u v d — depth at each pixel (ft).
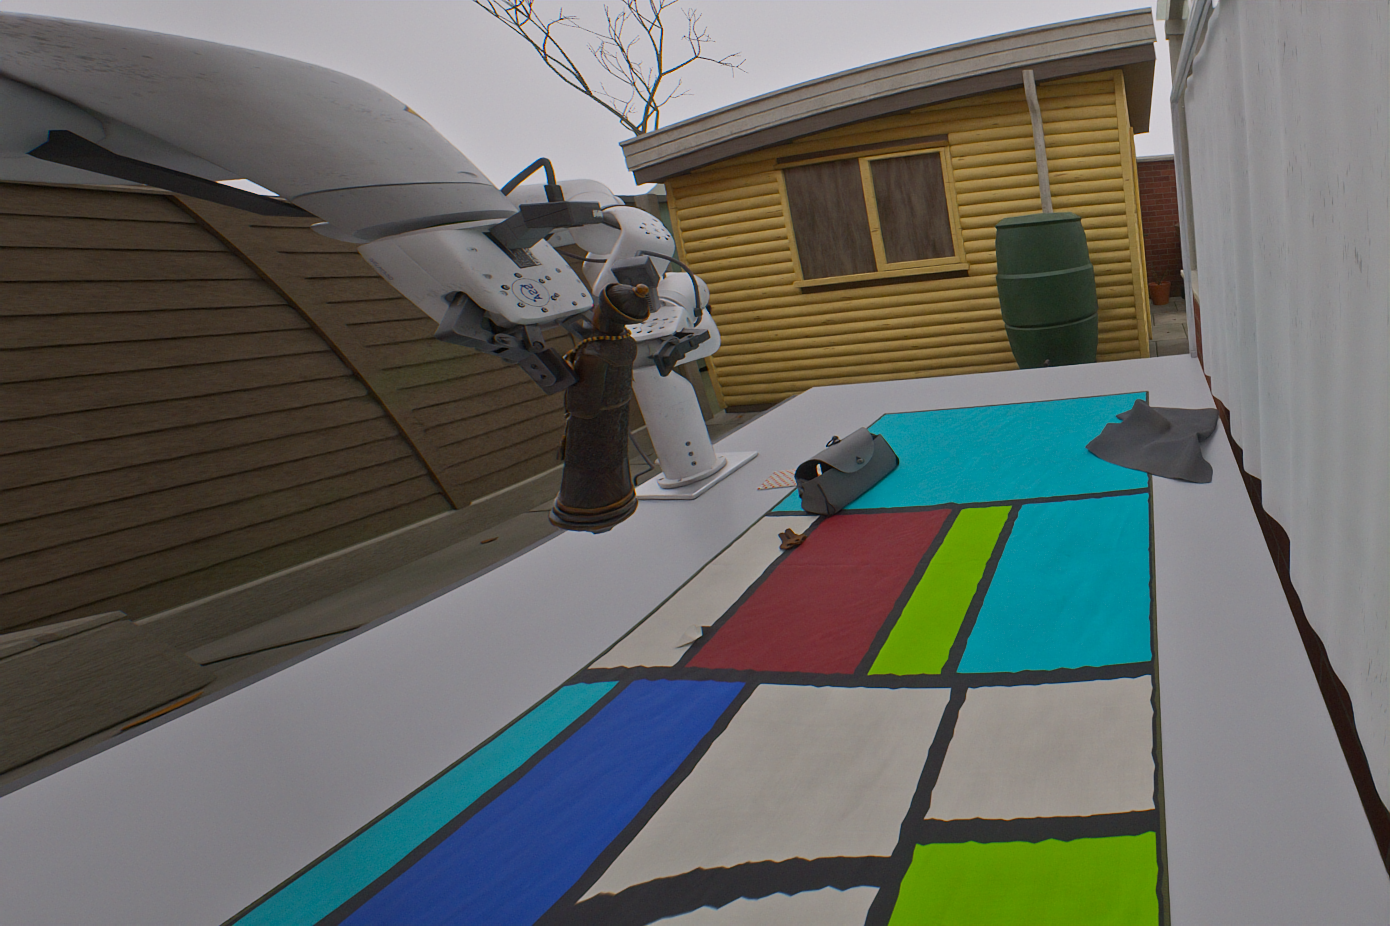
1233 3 1.832
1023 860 0.841
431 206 1.007
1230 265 2.450
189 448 4.496
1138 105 13.300
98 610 4.330
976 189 9.842
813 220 9.664
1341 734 1.700
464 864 0.883
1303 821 0.895
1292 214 1.321
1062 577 1.756
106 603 4.344
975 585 1.725
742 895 0.774
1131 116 14.685
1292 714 1.163
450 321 0.981
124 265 4.416
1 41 0.848
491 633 1.415
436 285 0.997
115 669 3.869
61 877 1.062
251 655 4.306
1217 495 2.231
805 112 8.702
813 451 2.915
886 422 3.339
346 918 0.865
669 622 1.455
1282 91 1.285
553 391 1.157
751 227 9.540
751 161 9.274
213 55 0.904
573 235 1.904
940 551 1.927
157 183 0.916
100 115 0.900
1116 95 9.625
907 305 10.263
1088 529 2.042
